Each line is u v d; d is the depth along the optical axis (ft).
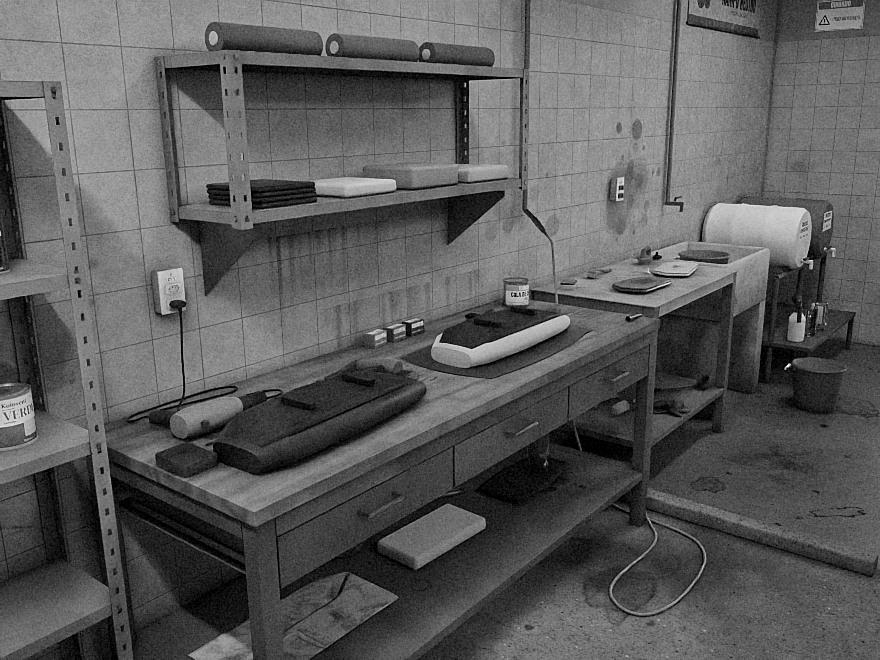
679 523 10.860
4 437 5.610
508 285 10.841
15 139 6.013
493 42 10.418
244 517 5.420
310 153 8.281
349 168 8.745
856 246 18.710
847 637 8.466
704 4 15.373
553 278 12.512
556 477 10.324
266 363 8.240
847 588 9.333
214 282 7.384
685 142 15.700
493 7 10.308
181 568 7.789
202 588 8.027
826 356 18.139
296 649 7.129
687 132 15.704
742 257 15.622
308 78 8.114
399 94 9.187
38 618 5.938
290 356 8.483
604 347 9.050
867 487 11.822
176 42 6.921
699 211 16.796
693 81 15.564
